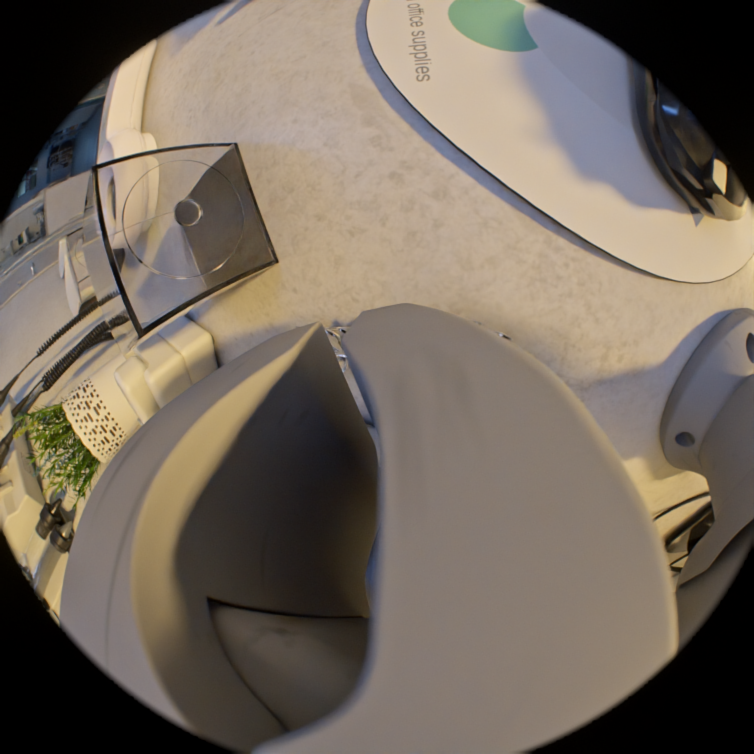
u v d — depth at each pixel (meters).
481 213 0.070
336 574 0.053
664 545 0.109
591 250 0.060
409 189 0.074
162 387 0.137
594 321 0.073
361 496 0.071
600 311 0.070
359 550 0.070
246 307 0.141
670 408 0.065
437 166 0.065
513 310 0.086
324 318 0.124
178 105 0.056
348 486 0.064
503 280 0.082
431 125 0.054
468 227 0.075
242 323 0.152
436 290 0.095
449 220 0.076
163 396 0.140
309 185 0.084
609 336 0.073
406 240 0.087
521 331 0.090
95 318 0.347
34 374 0.173
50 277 0.337
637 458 0.092
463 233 0.077
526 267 0.075
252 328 0.151
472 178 0.064
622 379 0.078
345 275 0.105
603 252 0.058
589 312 0.072
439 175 0.067
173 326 0.160
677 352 0.056
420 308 0.051
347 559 0.061
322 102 0.057
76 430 0.129
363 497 0.072
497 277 0.082
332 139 0.068
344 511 0.062
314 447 0.052
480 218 0.072
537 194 0.056
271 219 0.099
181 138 0.075
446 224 0.078
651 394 0.073
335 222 0.091
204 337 0.165
